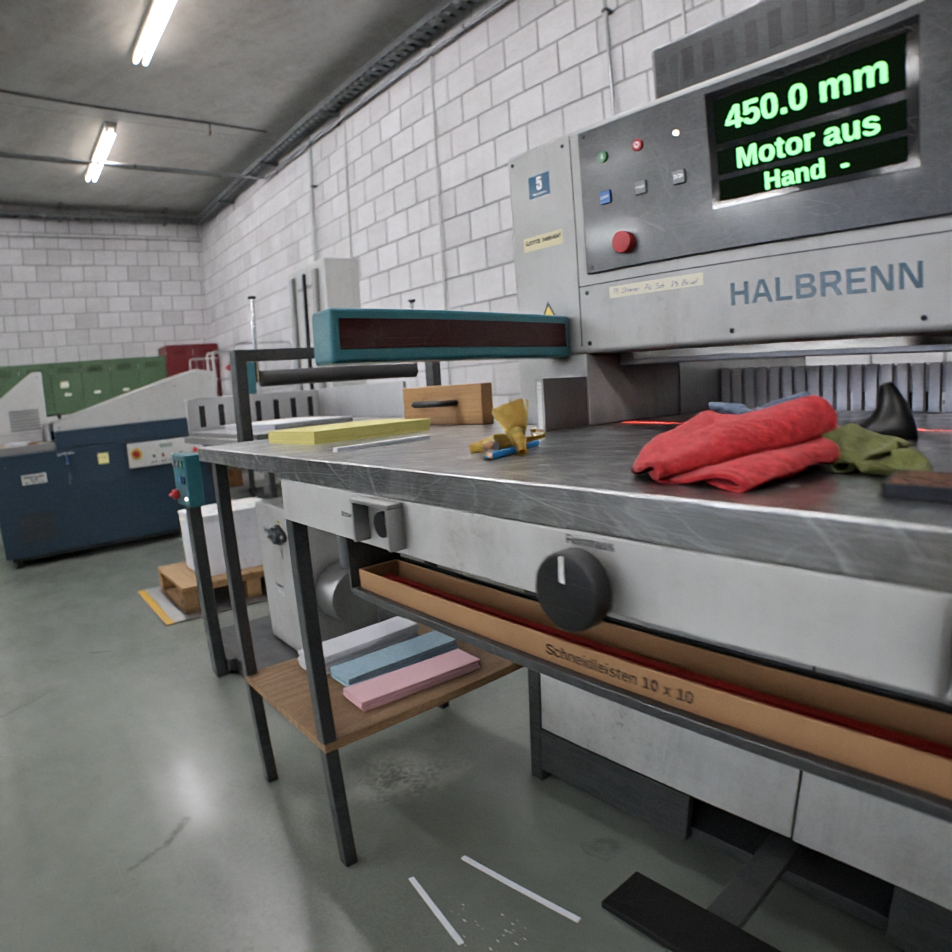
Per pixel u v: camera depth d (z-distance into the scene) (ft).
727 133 2.970
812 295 2.845
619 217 3.596
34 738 5.662
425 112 15.021
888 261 2.543
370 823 4.501
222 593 10.384
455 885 3.817
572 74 11.451
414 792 4.888
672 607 1.582
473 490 2.124
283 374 5.747
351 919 3.532
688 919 2.880
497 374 14.635
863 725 1.448
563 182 3.885
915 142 2.335
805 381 4.610
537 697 4.813
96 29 13.161
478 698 6.465
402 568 3.178
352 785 5.007
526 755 5.346
